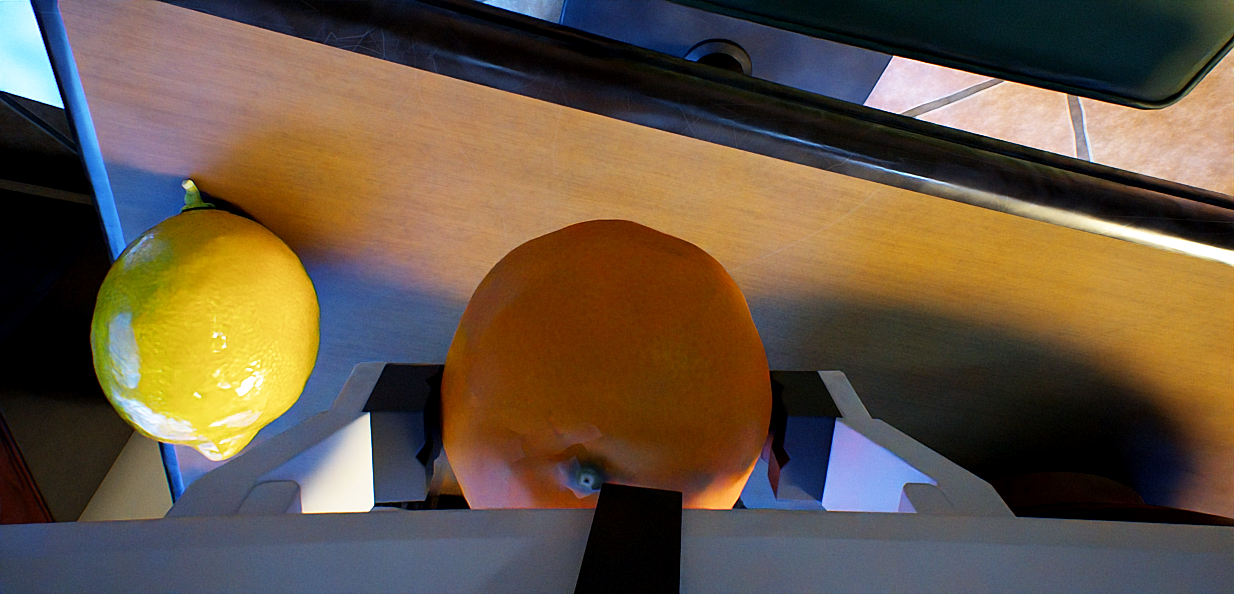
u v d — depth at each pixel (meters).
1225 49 0.504
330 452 0.111
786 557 0.083
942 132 0.259
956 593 0.081
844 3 0.473
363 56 0.215
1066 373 0.318
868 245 0.267
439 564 0.079
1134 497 0.374
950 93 1.069
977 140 0.262
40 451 1.054
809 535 0.086
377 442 0.120
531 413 0.108
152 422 0.221
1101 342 0.303
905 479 0.114
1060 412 0.338
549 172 0.244
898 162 0.244
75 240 1.036
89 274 1.058
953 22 0.483
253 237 0.240
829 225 0.260
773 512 0.091
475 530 0.084
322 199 0.253
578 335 0.109
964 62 0.510
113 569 0.077
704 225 0.261
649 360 0.108
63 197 1.079
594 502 0.111
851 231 0.262
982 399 0.332
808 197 0.251
